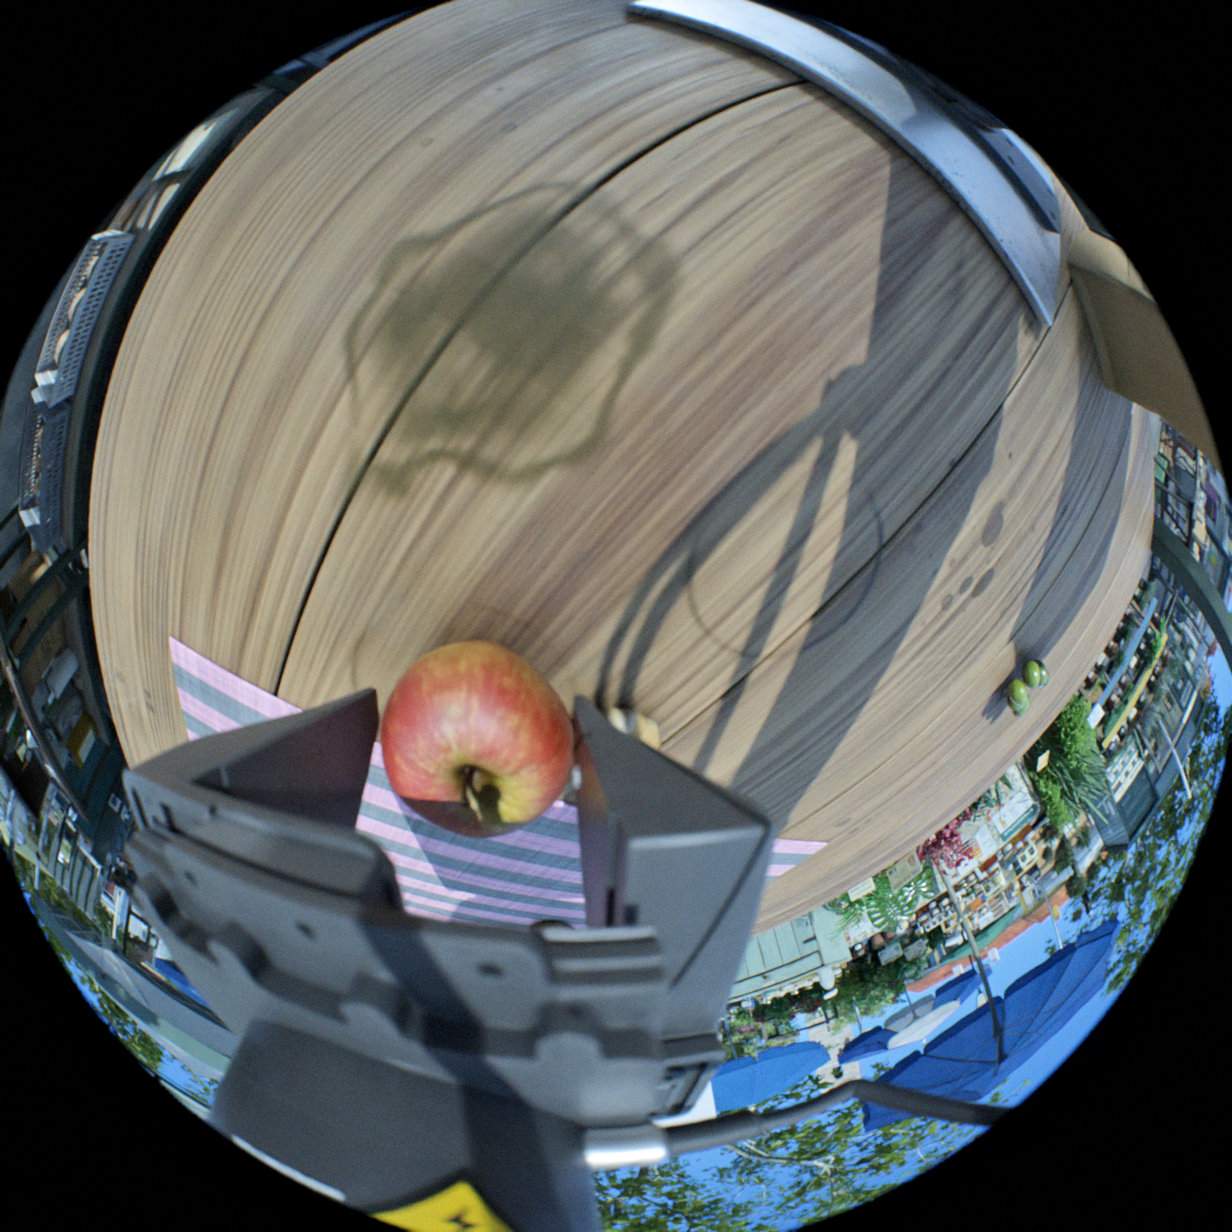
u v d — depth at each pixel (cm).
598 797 6.8
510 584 14.1
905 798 28.4
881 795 26.7
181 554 11.5
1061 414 10.5
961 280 7.9
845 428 11.9
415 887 27.4
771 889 35.1
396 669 15.6
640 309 9.7
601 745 8.3
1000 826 160.4
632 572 14.3
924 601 16.3
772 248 8.5
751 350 10.5
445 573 13.7
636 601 14.9
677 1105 5.3
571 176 7.0
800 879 34.9
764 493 13.1
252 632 14.0
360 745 10.7
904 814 30.6
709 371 10.8
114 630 12.5
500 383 10.5
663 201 7.7
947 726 23.0
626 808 5.8
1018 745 29.9
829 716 19.8
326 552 13.3
